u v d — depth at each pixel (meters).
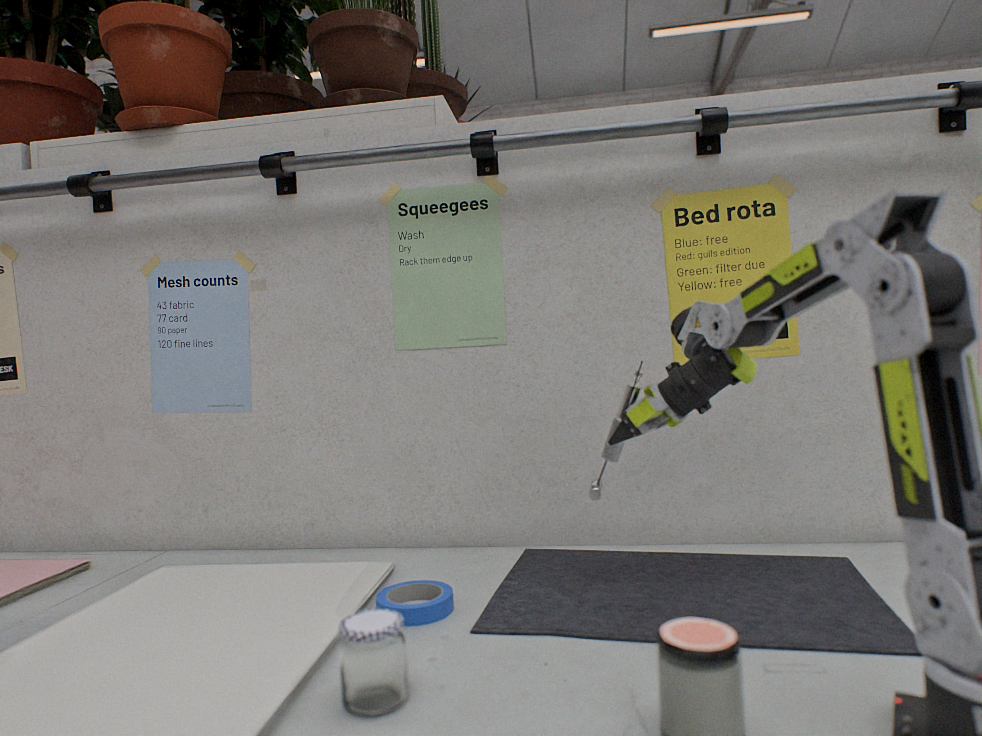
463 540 1.208
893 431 0.553
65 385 1.317
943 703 0.508
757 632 0.777
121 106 1.956
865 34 8.171
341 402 1.234
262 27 1.845
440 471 1.211
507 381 1.188
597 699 0.655
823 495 1.116
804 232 1.108
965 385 0.548
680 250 1.138
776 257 1.115
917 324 0.531
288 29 1.992
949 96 1.013
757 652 0.736
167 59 1.308
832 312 1.106
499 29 8.210
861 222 0.578
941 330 0.530
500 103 9.230
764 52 8.425
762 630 0.782
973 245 1.072
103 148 1.357
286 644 0.789
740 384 1.130
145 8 1.275
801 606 0.845
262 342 1.254
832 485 1.113
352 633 0.643
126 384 1.297
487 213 1.184
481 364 1.194
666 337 1.146
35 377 1.326
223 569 1.099
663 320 1.146
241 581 1.031
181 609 0.923
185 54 1.323
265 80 1.738
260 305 1.252
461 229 1.192
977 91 1.001
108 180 1.222
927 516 0.528
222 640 0.810
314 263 1.235
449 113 1.311
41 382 1.324
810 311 1.111
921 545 0.539
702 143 1.123
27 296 1.324
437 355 1.205
